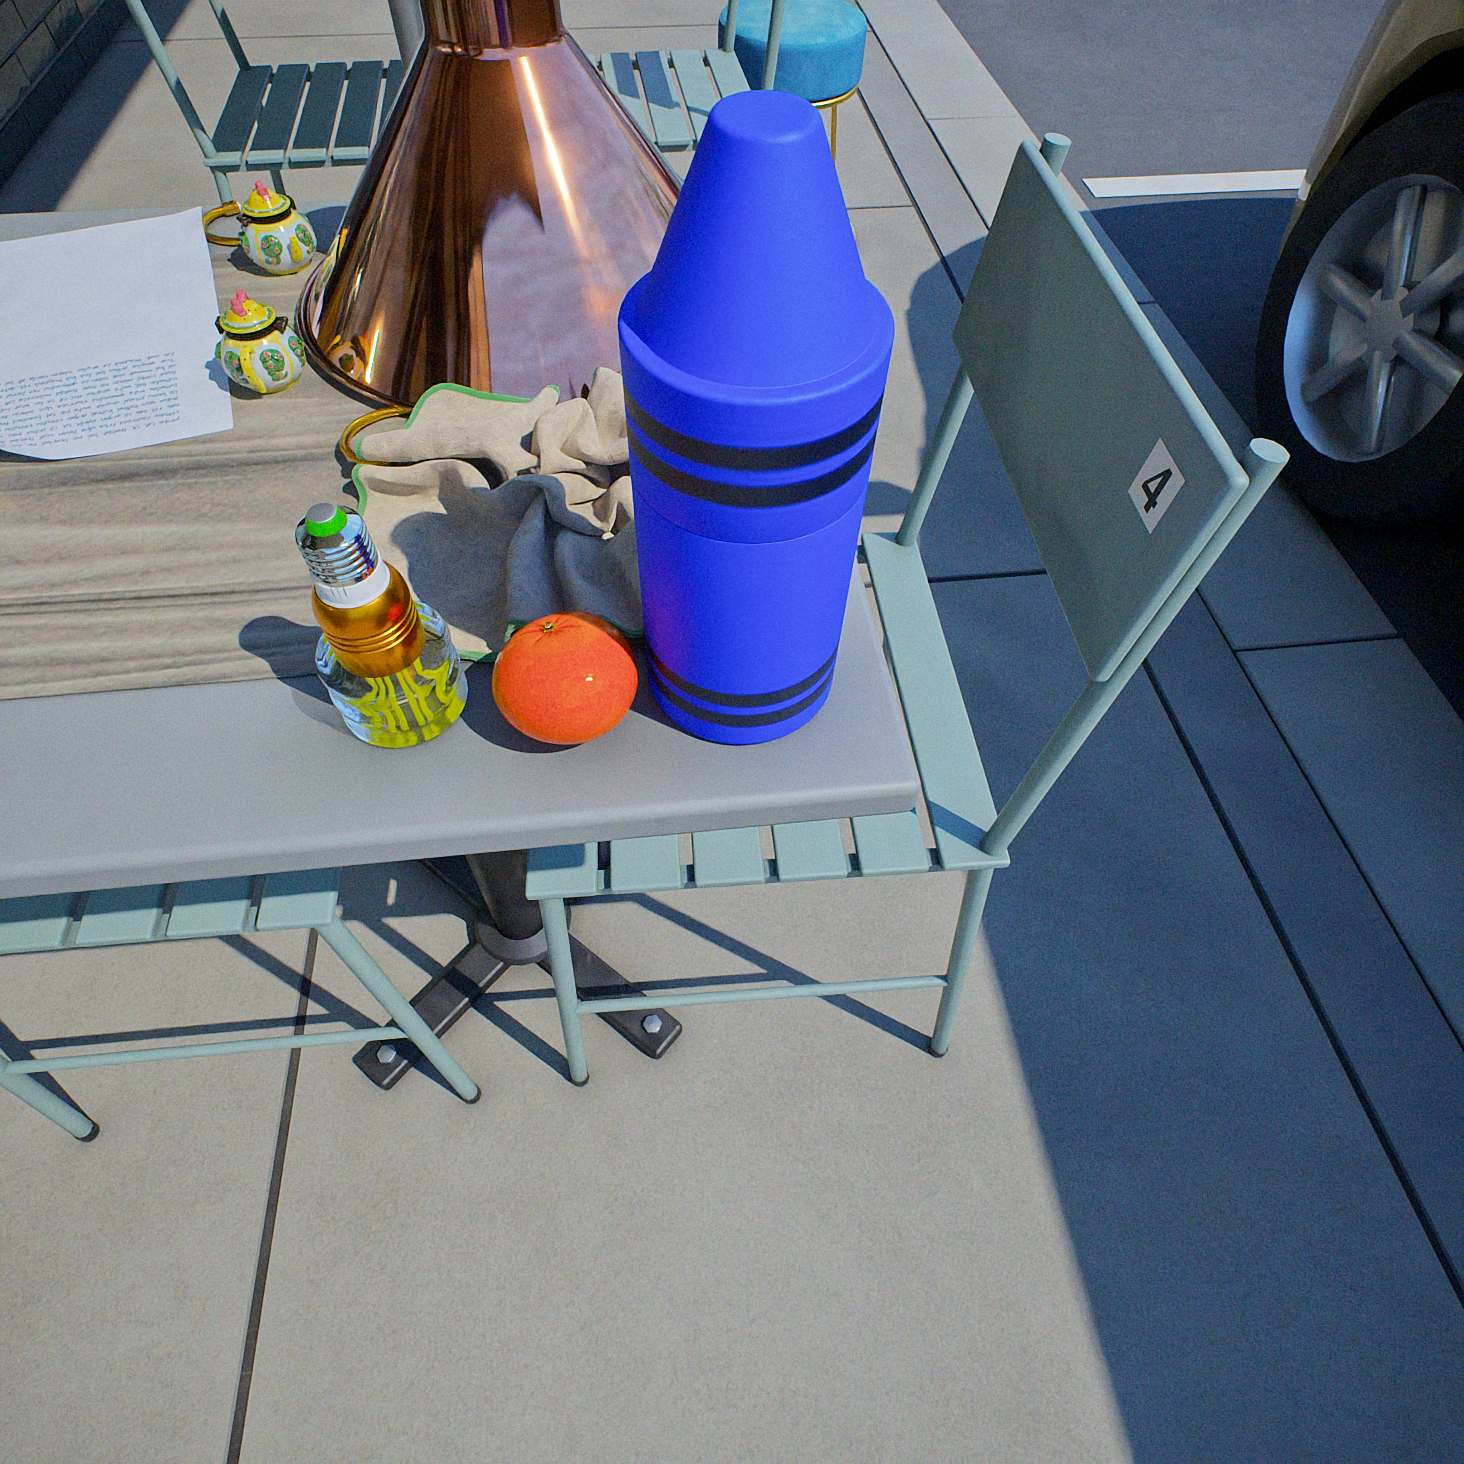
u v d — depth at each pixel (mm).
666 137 1477
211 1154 1006
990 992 1123
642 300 294
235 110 1519
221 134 1465
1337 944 1165
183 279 660
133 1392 882
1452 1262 959
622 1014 1078
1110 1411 882
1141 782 1305
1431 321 1392
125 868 393
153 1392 882
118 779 413
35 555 495
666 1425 872
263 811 405
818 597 357
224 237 689
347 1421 871
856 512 339
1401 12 1395
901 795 419
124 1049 1071
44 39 2542
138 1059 866
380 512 514
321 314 597
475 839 407
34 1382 886
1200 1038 1093
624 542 470
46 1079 1051
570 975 833
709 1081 1058
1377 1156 1018
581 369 557
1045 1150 1018
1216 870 1224
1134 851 1240
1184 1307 933
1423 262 1424
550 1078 1058
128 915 681
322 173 2385
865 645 465
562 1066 1066
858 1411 880
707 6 3152
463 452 486
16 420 562
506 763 421
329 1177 995
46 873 390
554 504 478
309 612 472
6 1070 858
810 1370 899
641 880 703
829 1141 1021
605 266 551
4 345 609
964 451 1741
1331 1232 974
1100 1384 894
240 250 689
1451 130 1285
